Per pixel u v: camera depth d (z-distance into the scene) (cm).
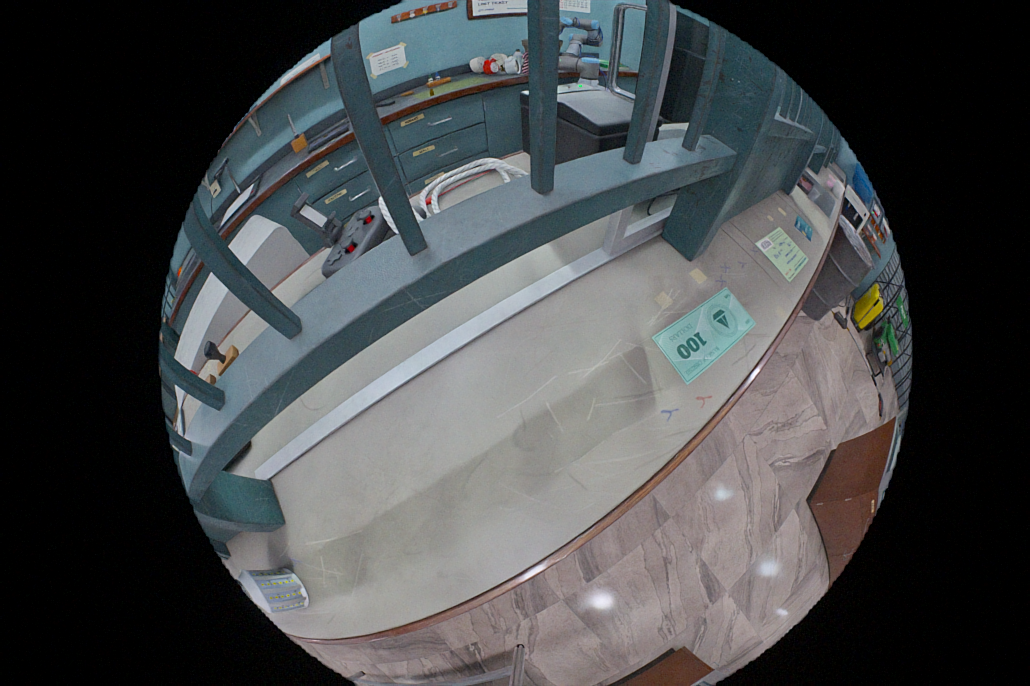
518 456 25.9
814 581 70.9
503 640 84.0
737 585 87.5
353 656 65.7
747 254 36.8
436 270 12.8
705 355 29.8
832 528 73.6
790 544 91.4
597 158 16.7
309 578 18.9
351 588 19.3
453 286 14.4
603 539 104.7
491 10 75.3
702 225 29.8
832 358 136.0
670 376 28.9
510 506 24.0
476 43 98.8
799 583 76.0
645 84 10.9
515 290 33.3
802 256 37.9
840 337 143.2
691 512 107.1
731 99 15.5
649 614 87.4
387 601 19.2
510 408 27.8
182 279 54.7
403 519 23.2
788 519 98.3
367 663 65.3
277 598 12.1
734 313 32.1
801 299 33.7
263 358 10.9
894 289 97.4
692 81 28.7
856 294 155.6
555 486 24.8
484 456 25.9
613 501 24.1
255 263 60.4
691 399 27.8
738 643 66.3
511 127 133.1
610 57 15.3
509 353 30.1
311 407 27.5
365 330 12.7
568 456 25.9
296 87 56.5
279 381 10.7
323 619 16.4
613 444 26.2
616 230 30.7
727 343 30.4
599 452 26.0
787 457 113.0
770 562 89.4
